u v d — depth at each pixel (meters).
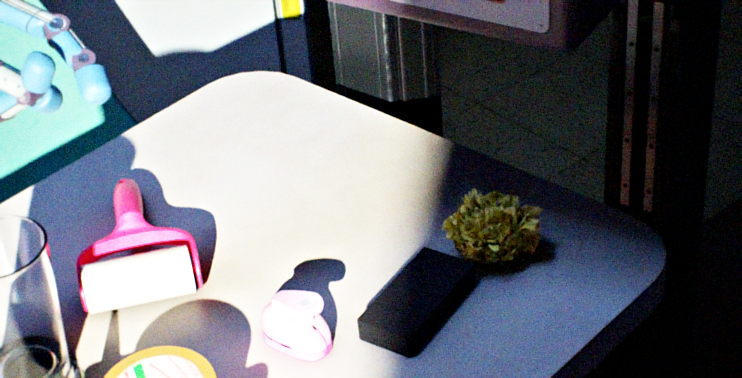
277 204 1.410
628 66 1.402
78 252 1.369
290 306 1.191
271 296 1.289
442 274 1.258
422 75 1.660
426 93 1.679
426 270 1.265
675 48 1.361
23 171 1.858
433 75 1.689
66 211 1.429
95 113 1.892
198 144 1.516
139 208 1.346
